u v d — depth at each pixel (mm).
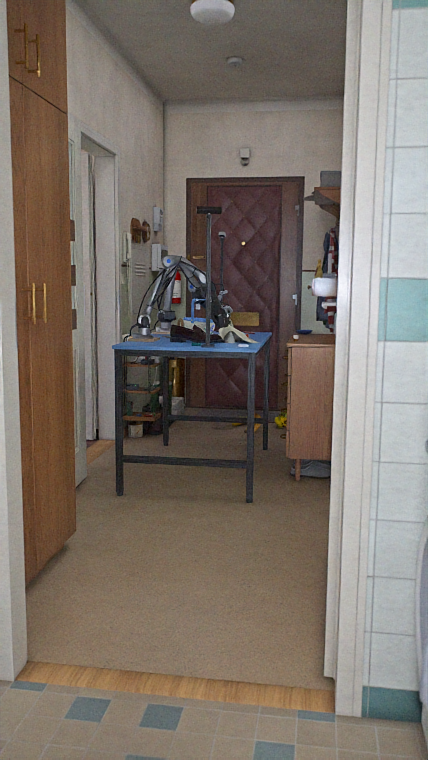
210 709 1783
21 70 2207
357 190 1575
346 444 1662
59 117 2534
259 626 2218
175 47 4505
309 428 3788
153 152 5521
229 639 2135
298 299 5871
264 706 1797
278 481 3861
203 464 3479
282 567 2684
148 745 1641
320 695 1843
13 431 1849
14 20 2146
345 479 1675
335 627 1885
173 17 3999
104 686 1875
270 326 5912
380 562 1693
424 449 1637
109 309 4704
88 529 3077
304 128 5670
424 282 1583
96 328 4840
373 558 1694
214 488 3716
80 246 3667
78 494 3586
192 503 3458
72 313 2744
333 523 1856
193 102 5778
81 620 2246
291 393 3776
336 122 5625
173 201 5922
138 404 5301
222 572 2632
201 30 4199
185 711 1773
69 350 2711
